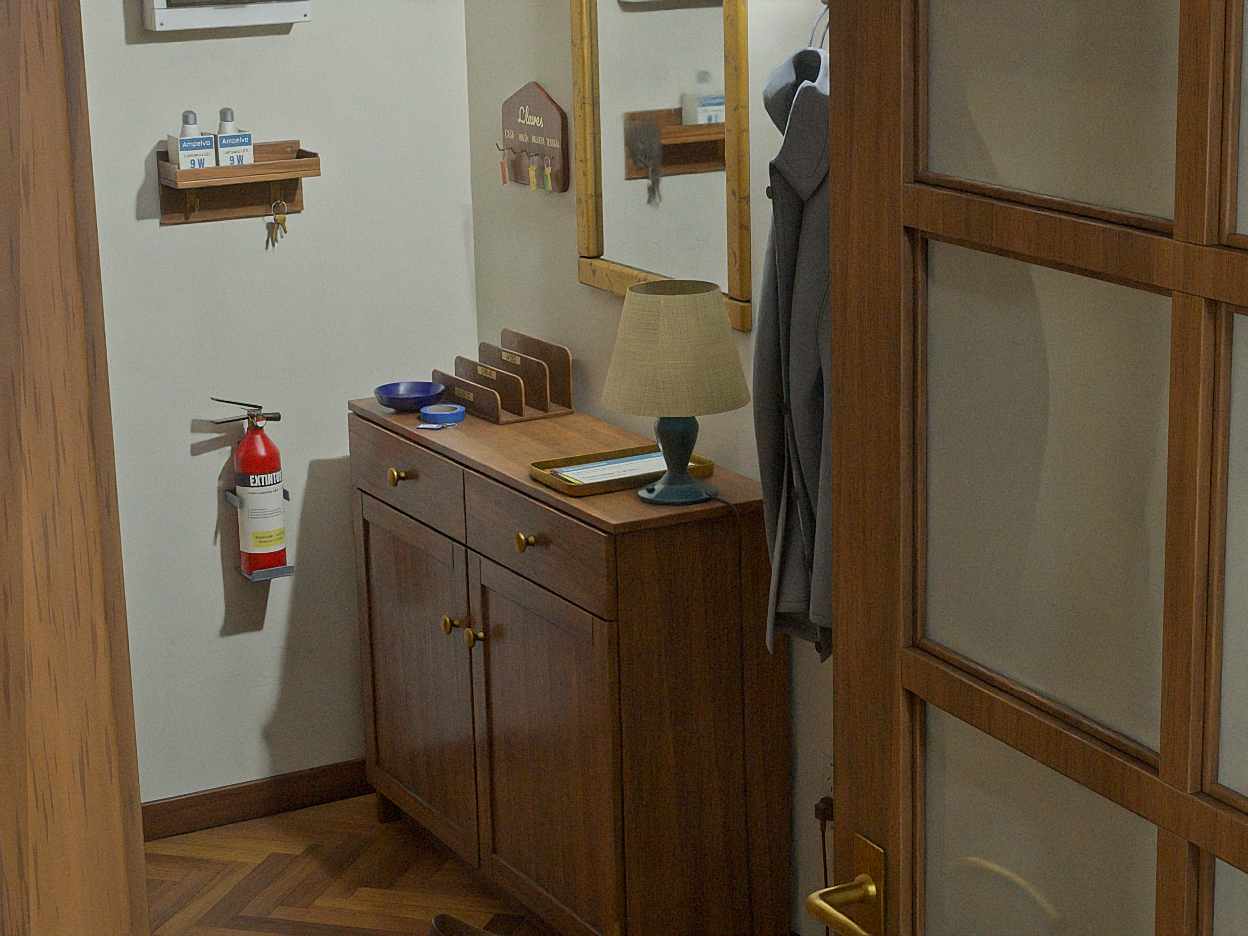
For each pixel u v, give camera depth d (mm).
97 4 4448
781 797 4071
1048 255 1633
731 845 4043
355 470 4669
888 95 1783
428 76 4776
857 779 1949
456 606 4340
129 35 4487
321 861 4687
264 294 4706
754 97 3920
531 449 4271
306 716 4922
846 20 1821
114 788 638
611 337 4445
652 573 3869
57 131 597
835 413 1908
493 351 4641
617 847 3941
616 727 3896
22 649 619
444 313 4890
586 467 4077
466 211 4869
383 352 4845
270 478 4683
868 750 1928
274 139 4655
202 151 4502
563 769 4076
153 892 4569
